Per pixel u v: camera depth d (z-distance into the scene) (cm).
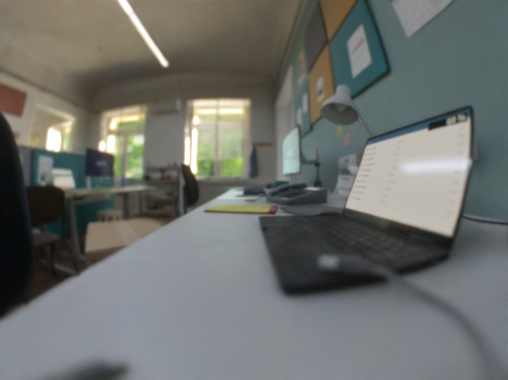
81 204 192.3
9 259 14.4
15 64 116.9
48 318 5.7
